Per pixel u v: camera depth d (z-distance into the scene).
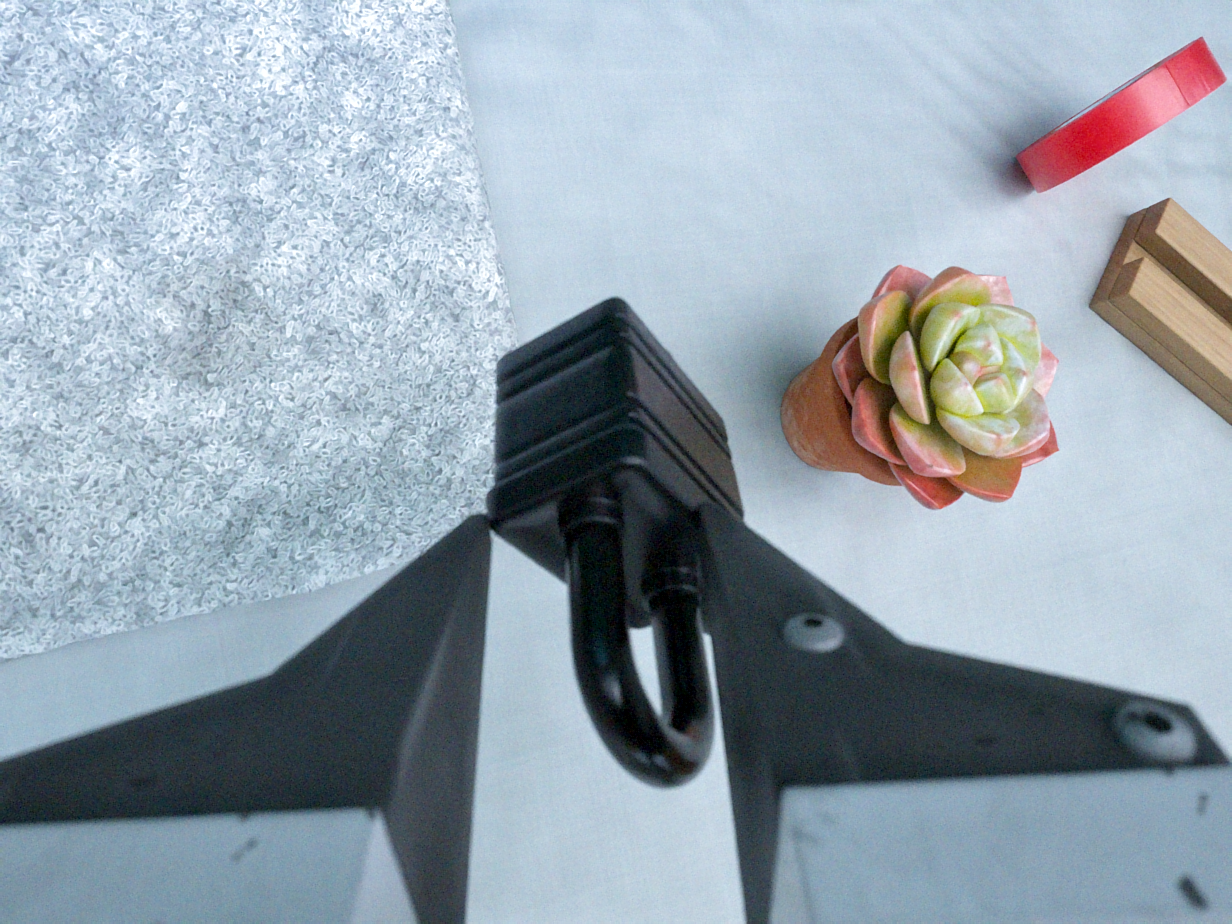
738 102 0.335
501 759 0.276
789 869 0.064
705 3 0.336
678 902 0.288
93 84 0.248
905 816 0.063
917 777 0.068
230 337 0.251
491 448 0.267
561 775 0.281
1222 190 0.414
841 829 0.062
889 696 0.076
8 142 0.240
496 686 0.278
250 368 0.252
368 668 0.085
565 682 0.285
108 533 0.235
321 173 0.265
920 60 0.366
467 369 0.270
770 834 0.072
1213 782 0.064
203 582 0.237
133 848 0.064
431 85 0.277
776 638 0.087
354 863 0.062
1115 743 0.070
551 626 0.286
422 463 0.261
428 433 0.264
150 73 0.253
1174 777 0.064
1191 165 0.410
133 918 0.059
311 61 0.269
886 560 0.330
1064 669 0.350
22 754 0.075
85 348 0.239
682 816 0.292
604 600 0.108
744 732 0.085
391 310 0.266
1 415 0.231
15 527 0.228
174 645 0.251
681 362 0.313
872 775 0.068
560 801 0.280
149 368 0.243
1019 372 0.249
